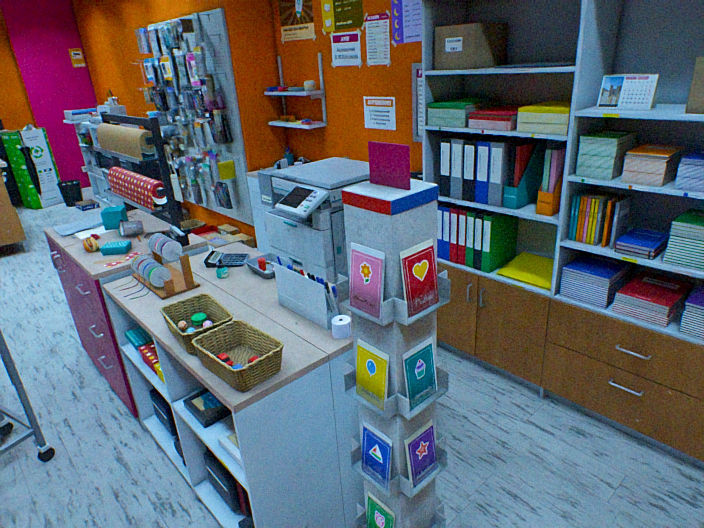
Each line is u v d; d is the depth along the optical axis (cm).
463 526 191.0
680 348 195.2
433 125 256.2
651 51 201.8
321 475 170.1
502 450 225.6
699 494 197.7
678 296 205.2
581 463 215.9
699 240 182.7
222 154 425.7
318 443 164.7
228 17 360.1
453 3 250.3
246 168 405.8
